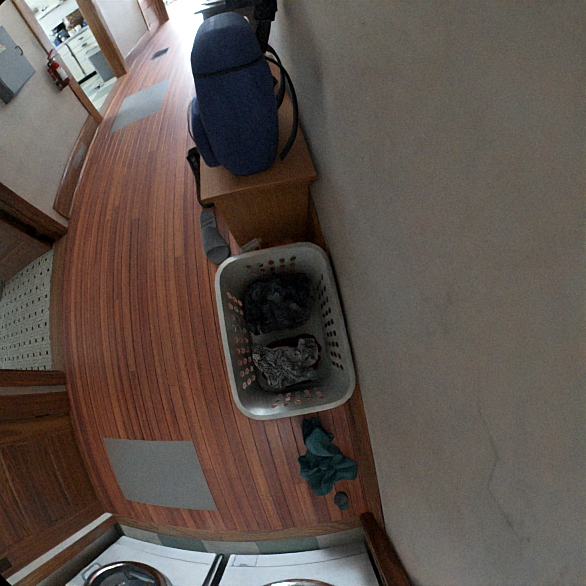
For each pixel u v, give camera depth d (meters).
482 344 0.189
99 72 1.469
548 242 0.102
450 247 0.218
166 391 0.963
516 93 0.080
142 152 1.276
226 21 0.271
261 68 0.352
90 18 0.667
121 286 1.073
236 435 0.928
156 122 1.346
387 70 0.205
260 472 0.889
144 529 0.748
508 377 0.153
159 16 1.995
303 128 0.779
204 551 0.744
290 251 0.863
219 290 0.812
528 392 0.128
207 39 0.264
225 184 0.666
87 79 1.798
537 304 0.120
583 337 0.079
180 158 1.246
